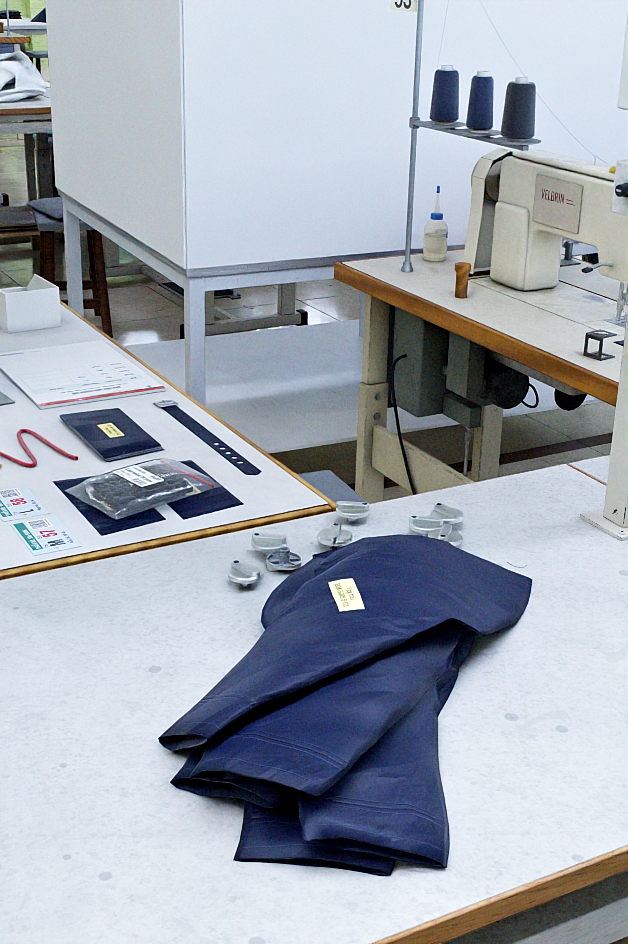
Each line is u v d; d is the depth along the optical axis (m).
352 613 1.245
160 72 2.907
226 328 4.974
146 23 2.941
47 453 1.848
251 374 3.850
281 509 1.685
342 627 1.222
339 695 1.153
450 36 3.035
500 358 2.771
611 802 1.126
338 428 3.444
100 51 3.277
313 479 2.553
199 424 1.967
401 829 1.051
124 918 0.982
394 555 1.380
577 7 3.154
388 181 3.102
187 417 1.994
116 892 1.008
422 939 0.984
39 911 0.987
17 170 8.341
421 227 3.188
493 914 1.015
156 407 2.036
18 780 1.137
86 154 3.525
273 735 1.099
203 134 2.861
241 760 1.072
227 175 2.920
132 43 3.048
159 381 2.154
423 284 2.792
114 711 1.241
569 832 1.087
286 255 3.056
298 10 2.853
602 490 1.765
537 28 3.128
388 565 1.352
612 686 1.301
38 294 2.394
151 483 1.673
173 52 2.815
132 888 1.012
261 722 1.119
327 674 1.164
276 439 3.359
